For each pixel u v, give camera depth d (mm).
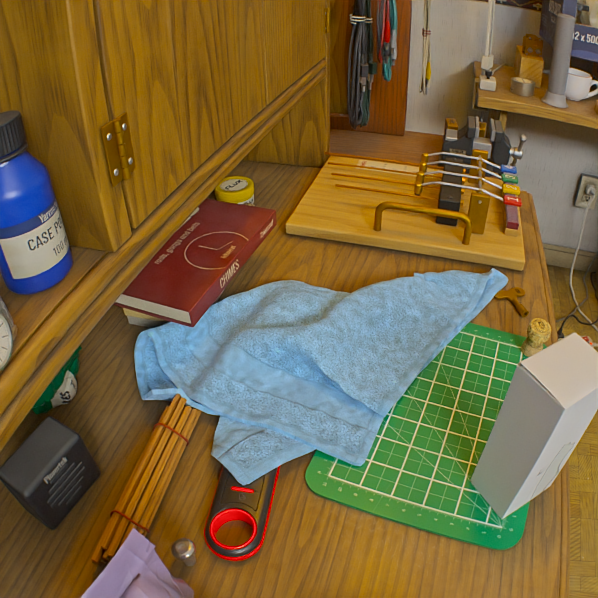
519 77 1130
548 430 273
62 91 240
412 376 450
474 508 350
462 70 1457
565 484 361
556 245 1719
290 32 535
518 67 1221
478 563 316
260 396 429
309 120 775
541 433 279
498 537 328
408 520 346
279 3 483
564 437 290
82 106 243
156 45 294
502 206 676
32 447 331
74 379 445
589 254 1688
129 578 210
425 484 370
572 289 1624
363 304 488
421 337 489
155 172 328
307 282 581
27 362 232
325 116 764
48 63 230
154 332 451
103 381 463
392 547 332
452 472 377
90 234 298
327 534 343
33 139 265
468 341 495
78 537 332
